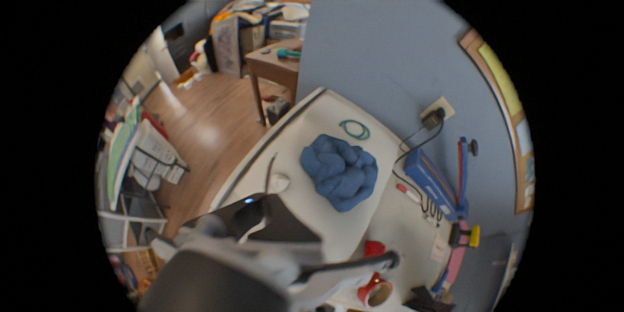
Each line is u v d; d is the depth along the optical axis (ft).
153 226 1.711
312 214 0.794
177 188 2.688
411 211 1.164
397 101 1.091
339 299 0.828
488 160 0.580
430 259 1.068
